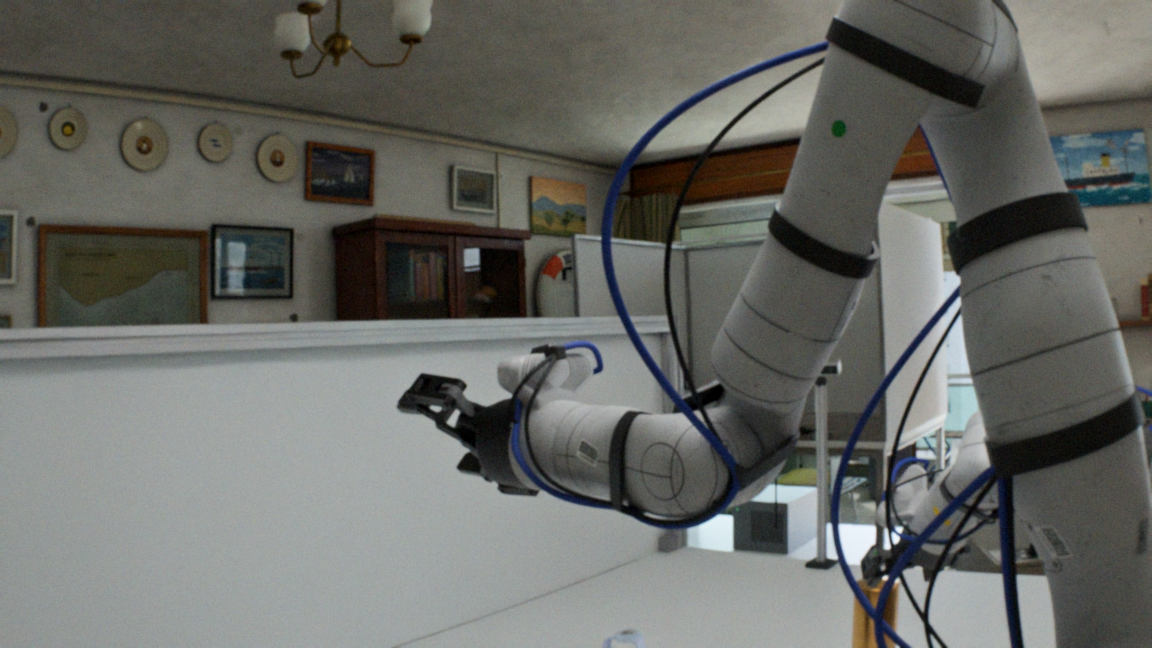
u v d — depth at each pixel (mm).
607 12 2782
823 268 471
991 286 410
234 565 1207
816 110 459
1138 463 371
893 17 411
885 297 3310
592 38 3050
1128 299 3668
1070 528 389
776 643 1394
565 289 5216
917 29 403
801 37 3047
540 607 1678
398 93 3622
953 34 394
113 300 2996
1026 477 392
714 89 477
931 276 3957
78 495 1013
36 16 2166
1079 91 3555
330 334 1343
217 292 3390
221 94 3343
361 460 1416
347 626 1366
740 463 538
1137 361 3640
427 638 1493
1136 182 3594
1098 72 3221
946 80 404
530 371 646
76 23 2300
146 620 1076
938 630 1355
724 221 5256
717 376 527
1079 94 3607
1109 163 3679
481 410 709
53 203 2793
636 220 5411
